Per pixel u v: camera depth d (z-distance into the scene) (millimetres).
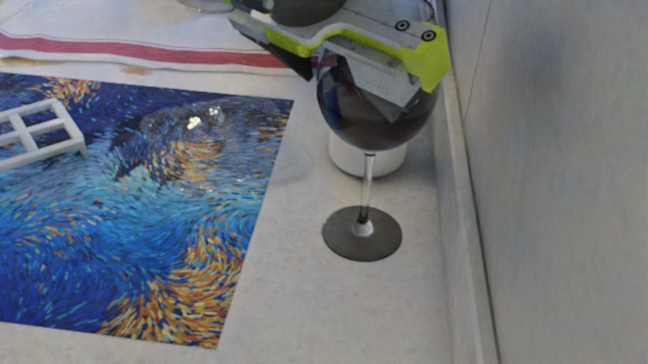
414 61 335
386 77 351
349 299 520
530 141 362
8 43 854
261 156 672
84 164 649
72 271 532
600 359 240
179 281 528
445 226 558
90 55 835
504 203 411
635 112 228
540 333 315
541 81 349
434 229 592
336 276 540
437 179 637
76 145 640
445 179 582
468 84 586
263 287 527
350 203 617
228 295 518
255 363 468
